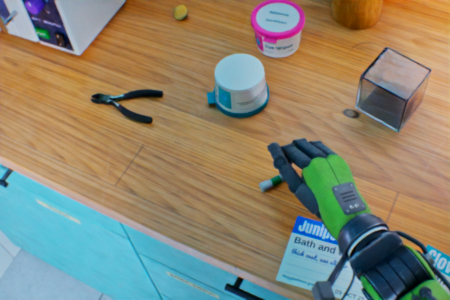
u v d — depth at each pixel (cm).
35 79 93.0
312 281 71.7
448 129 84.8
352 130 85.1
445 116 86.2
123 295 142.2
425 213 76.9
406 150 82.8
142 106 88.8
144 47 96.2
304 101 88.5
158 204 78.8
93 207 81.3
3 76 93.7
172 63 93.9
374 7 93.9
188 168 82.0
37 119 88.0
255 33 92.3
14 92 91.5
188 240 75.5
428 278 59.9
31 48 97.3
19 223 133.8
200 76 92.0
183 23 99.3
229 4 101.8
